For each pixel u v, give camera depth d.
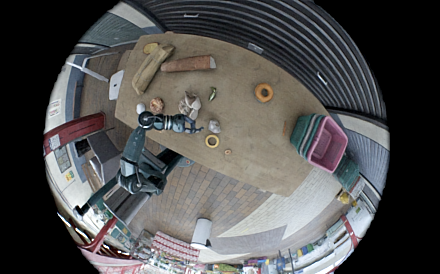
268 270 4.494
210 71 0.433
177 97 0.494
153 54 0.344
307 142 0.341
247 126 0.509
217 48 0.382
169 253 2.222
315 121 0.308
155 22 0.391
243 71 0.416
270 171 0.583
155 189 0.441
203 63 0.361
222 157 0.583
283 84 0.408
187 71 0.441
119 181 0.247
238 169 0.599
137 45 0.365
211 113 0.507
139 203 0.482
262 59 0.377
